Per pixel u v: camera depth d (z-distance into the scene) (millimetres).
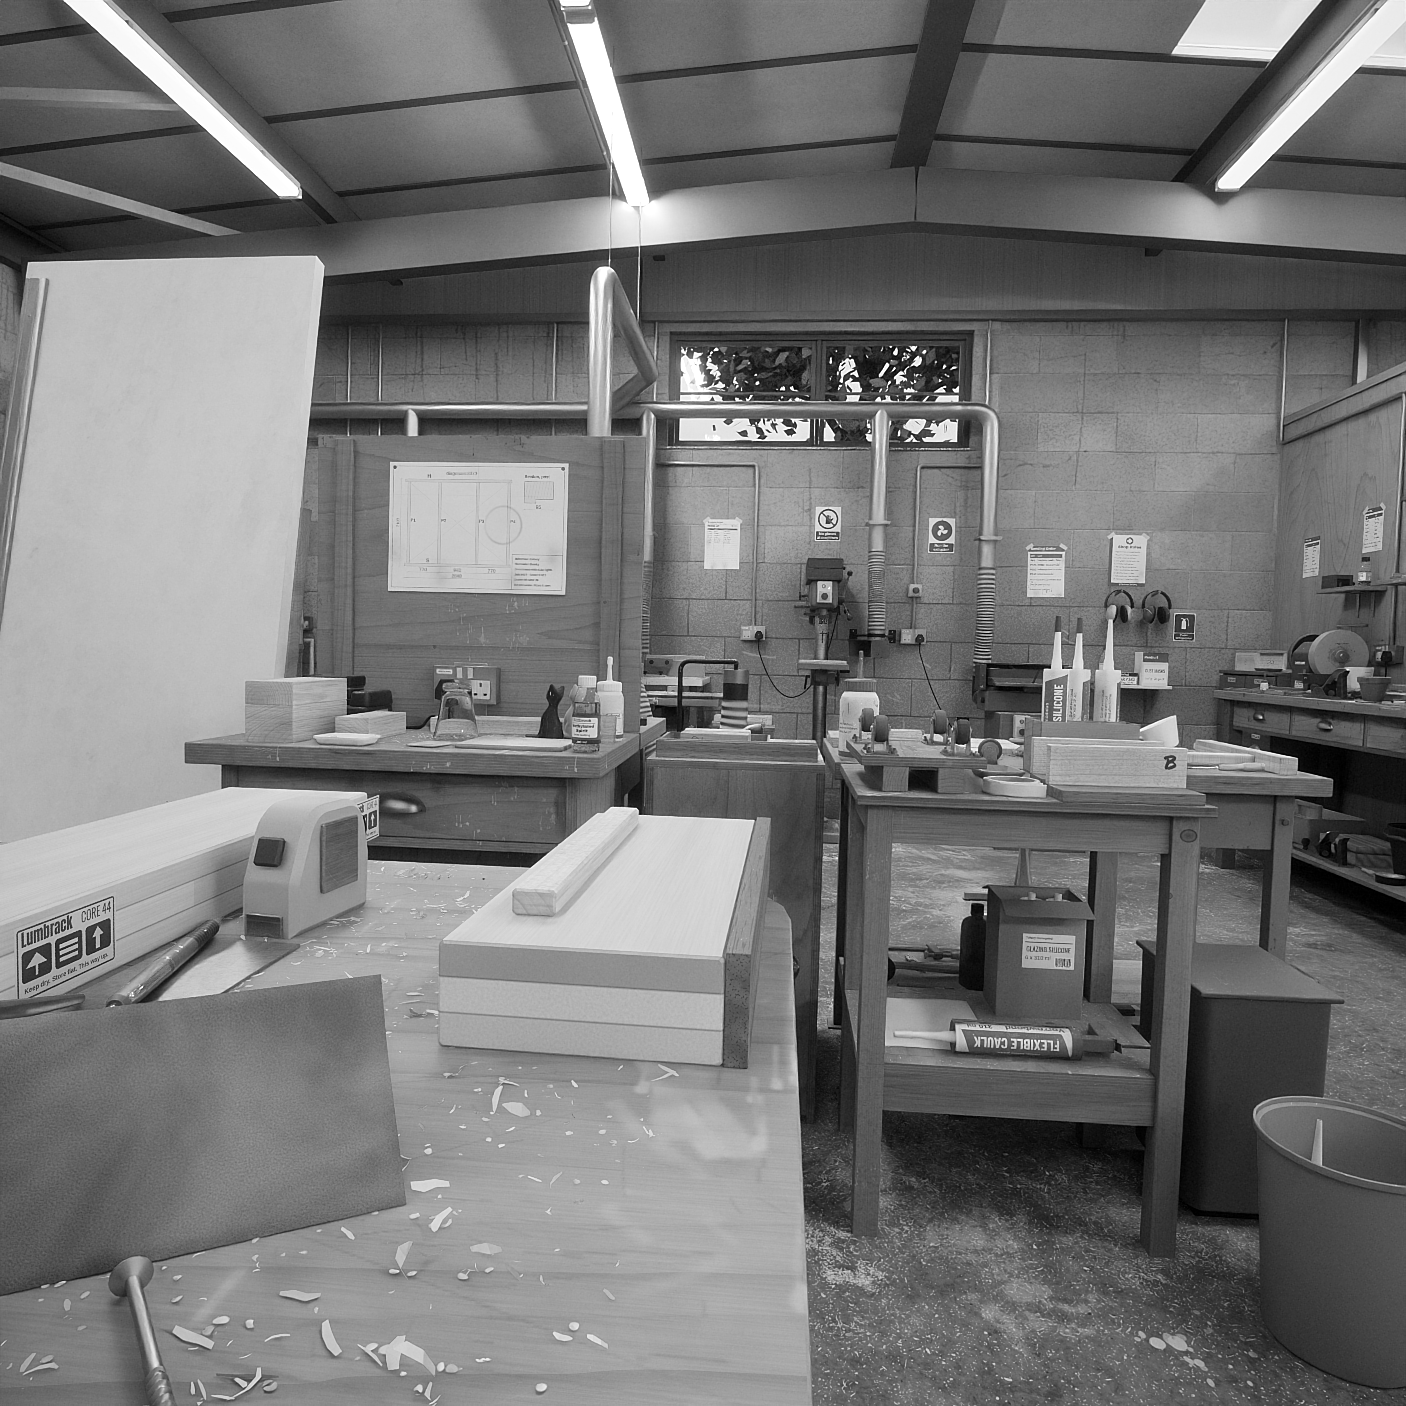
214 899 534
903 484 5526
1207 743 2384
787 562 5608
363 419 5802
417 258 4850
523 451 2128
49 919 409
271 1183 263
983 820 1621
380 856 2122
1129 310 5317
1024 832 1615
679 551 5664
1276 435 5324
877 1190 1658
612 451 2094
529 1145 305
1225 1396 1310
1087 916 1810
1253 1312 1483
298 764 1697
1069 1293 1523
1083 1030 1816
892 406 5337
